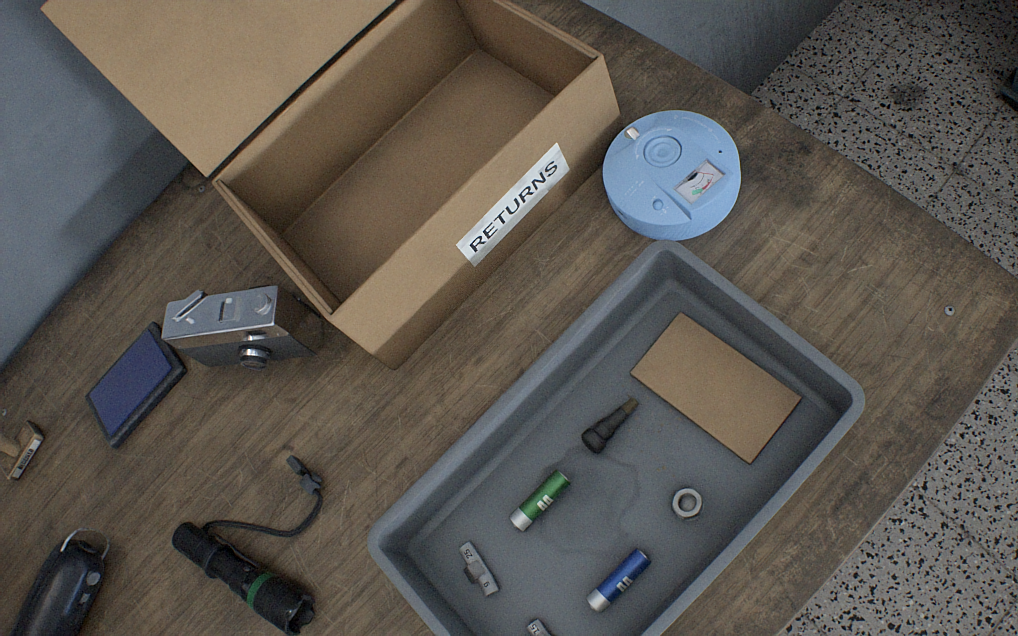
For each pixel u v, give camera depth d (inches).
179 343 24.86
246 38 23.42
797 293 21.89
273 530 23.59
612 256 24.12
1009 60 59.33
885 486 19.07
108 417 26.96
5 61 23.63
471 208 22.17
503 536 21.43
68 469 27.36
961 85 59.86
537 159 22.85
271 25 23.65
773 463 20.05
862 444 19.69
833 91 63.31
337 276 26.74
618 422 21.40
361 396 24.76
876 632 46.37
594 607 19.42
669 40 52.01
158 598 23.99
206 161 24.42
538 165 23.04
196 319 24.42
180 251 29.87
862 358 20.59
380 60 26.29
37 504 27.21
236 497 24.64
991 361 19.36
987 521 46.72
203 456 25.67
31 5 23.09
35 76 24.90
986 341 19.62
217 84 23.56
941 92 60.19
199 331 24.18
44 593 22.74
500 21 25.15
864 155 60.13
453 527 21.95
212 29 22.73
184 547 23.05
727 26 55.98
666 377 21.65
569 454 21.83
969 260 20.64
